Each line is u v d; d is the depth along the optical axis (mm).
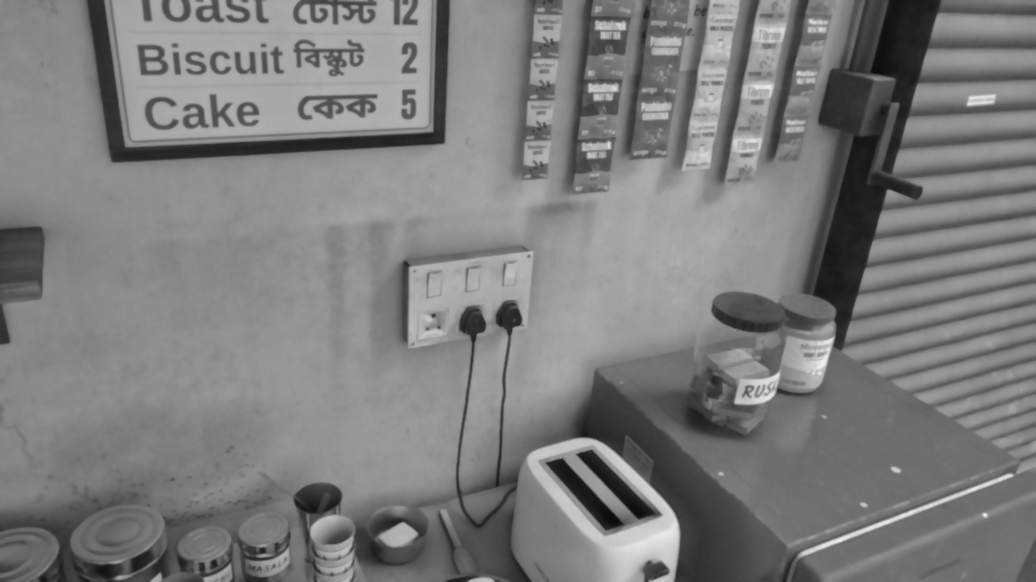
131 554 1005
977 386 2463
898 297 2080
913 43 1386
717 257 1517
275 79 1010
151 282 1053
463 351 1335
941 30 1732
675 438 1251
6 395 1029
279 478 1274
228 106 998
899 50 1396
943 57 1780
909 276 2058
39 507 1112
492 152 1204
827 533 1082
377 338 1248
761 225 1535
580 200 1315
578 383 1488
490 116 1177
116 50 918
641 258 1430
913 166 1881
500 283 1268
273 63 1001
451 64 1116
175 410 1144
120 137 950
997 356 2460
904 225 1959
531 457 1246
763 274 1596
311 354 1207
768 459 1220
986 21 1798
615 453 1273
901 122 1449
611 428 1406
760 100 1360
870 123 1408
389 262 1202
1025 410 2683
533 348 1402
